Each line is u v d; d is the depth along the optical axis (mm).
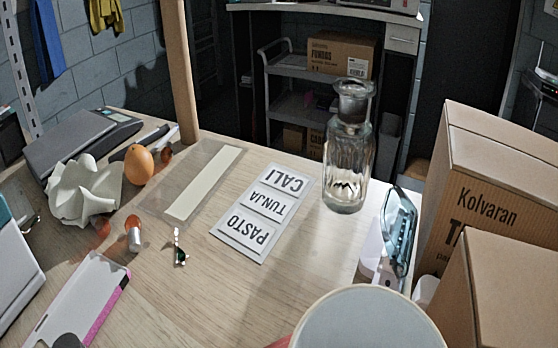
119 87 1876
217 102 2955
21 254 213
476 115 248
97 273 266
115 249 296
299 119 1588
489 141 206
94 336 212
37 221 326
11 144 529
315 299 247
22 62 479
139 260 285
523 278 102
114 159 425
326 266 275
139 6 1867
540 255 109
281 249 295
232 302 248
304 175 390
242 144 463
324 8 1228
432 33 1584
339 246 293
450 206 196
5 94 1074
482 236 128
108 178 359
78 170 349
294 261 282
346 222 319
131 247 283
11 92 1109
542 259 107
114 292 240
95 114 512
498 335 86
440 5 1476
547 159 182
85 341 199
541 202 144
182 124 451
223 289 259
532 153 190
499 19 1285
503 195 164
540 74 947
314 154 1756
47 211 346
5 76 1051
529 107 1041
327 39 1391
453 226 201
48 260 276
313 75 1426
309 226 318
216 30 2714
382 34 1539
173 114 2499
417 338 104
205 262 284
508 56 1255
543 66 1045
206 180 385
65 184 322
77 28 1438
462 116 245
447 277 146
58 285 251
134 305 242
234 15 1542
